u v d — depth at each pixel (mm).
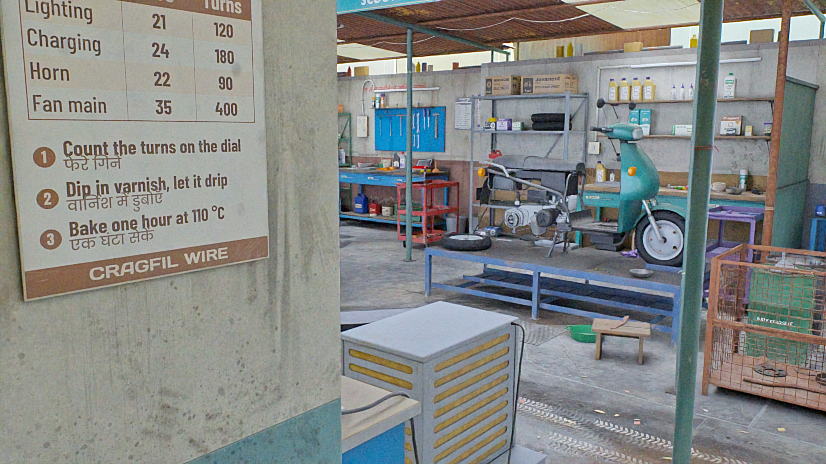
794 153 5327
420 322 2167
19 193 551
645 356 4156
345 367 2056
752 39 6037
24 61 543
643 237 4778
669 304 4903
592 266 4839
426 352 1876
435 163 8941
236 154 711
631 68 6772
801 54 5801
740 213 5395
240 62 703
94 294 616
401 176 8870
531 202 7696
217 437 739
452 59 9107
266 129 748
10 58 535
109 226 612
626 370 3912
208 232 694
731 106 6210
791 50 5846
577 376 3813
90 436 626
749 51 6060
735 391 3604
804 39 6003
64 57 567
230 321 736
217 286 719
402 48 8757
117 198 615
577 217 5063
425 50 8796
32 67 548
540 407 3385
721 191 6084
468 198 8872
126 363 647
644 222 4748
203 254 692
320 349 848
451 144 8951
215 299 718
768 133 5917
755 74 6050
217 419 736
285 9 751
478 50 8426
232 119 702
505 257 5165
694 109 3355
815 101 5774
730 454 2901
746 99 5942
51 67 560
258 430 783
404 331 2070
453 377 1977
